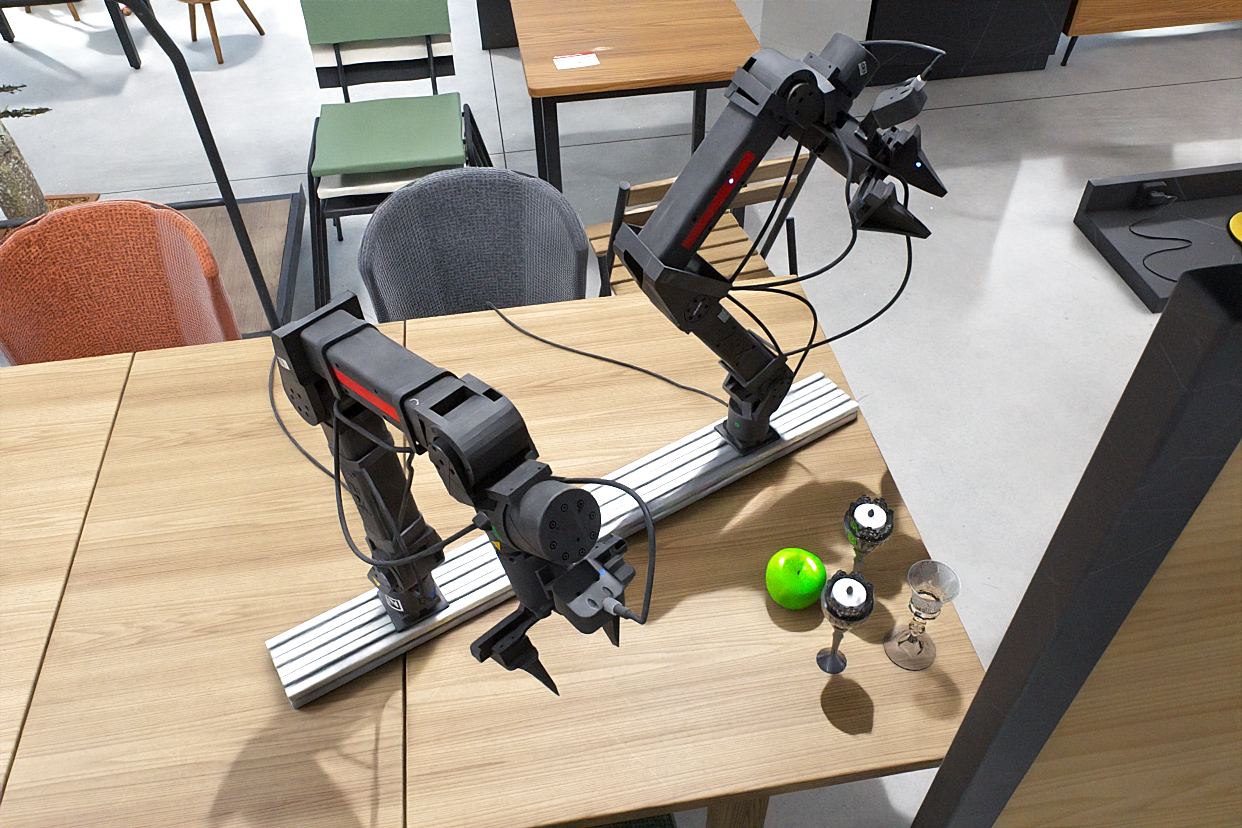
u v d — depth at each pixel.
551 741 1.110
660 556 1.292
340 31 2.522
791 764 1.085
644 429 1.459
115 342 1.954
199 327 1.941
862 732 1.109
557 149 2.415
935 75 3.812
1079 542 0.402
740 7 3.782
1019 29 3.710
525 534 0.744
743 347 1.227
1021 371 2.629
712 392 1.512
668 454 1.388
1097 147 3.442
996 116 3.615
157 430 1.482
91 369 1.584
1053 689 0.473
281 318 2.555
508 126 3.646
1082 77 3.818
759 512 1.341
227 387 1.547
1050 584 0.430
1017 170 3.347
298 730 1.128
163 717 1.143
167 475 1.416
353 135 2.457
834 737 1.106
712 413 1.480
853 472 1.389
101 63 4.107
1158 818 0.656
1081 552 0.402
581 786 1.072
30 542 1.333
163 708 1.152
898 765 1.083
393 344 0.855
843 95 1.039
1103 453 0.377
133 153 3.567
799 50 3.635
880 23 3.602
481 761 1.095
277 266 2.770
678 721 1.124
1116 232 2.973
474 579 1.236
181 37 4.274
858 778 1.089
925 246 3.045
